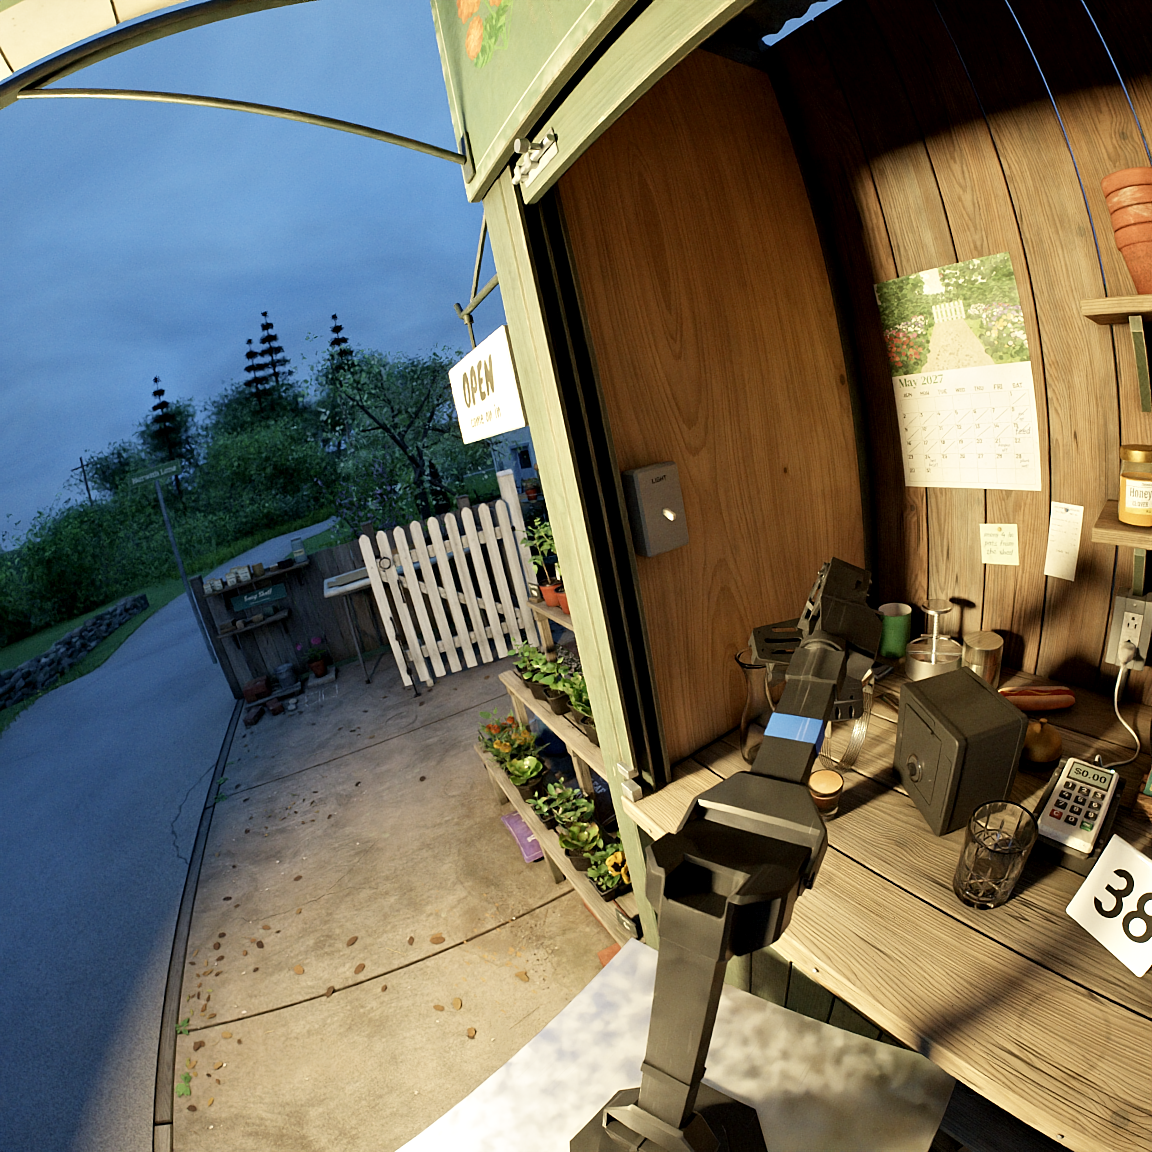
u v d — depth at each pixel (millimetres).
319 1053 939
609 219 611
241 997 1099
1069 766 441
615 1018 500
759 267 745
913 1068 320
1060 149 390
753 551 811
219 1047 898
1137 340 360
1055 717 595
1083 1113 128
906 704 584
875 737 722
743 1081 379
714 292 708
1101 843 333
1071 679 646
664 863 277
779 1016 449
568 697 1603
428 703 3064
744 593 814
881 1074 330
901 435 862
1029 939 316
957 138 523
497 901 1510
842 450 897
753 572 818
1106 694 581
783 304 779
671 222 656
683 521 689
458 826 1923
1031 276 533
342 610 3946
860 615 427
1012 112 420
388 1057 946
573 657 3334
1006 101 417
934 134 552
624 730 704
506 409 796
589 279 612
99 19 220
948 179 576
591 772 2000
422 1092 845
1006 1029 244
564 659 3340
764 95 710
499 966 1248
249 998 1101
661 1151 251
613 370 648
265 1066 868
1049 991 253
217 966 1212
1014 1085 191
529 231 564
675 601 748
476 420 941
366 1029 1034
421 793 2178
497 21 373
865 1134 270
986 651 701
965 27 389
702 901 261
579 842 1230
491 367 800
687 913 256
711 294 705
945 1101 265
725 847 298
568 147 417
